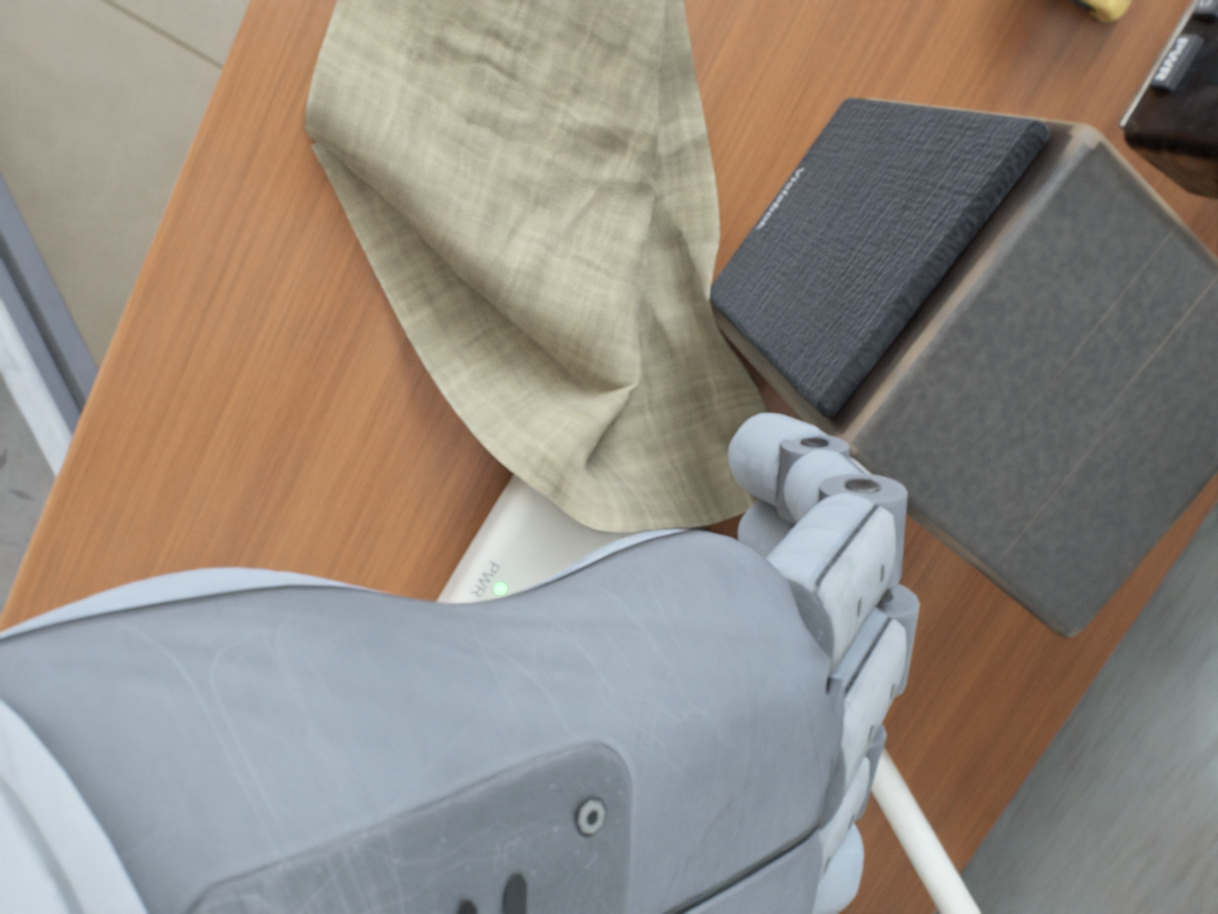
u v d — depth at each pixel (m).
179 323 0.357
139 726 0.076
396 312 0.362
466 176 0.344
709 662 0.103
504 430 0.361
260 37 0.333
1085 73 0.378
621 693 0.097
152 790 0.075
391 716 0.085
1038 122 0.236
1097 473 0.256
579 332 0.355
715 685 0.102
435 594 0.403
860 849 0.169
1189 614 0.530
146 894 0.072
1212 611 0.518
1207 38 0.287
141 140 0.903
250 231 0.351
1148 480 0.259
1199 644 0.517
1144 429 0.255
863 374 0.248
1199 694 0.506
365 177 0.340
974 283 0.236
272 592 0.090
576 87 0.347
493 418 0.363
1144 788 0.512
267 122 0.341
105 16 0.869
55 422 0.792
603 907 0.096
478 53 0.341
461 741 0.088
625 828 0.095
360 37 0.333
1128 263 0.240
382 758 0.083
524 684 0.093
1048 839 0.551
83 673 0.077
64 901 0.061
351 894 0.078
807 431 0.178
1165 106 0.291
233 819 0.076
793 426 0.179
